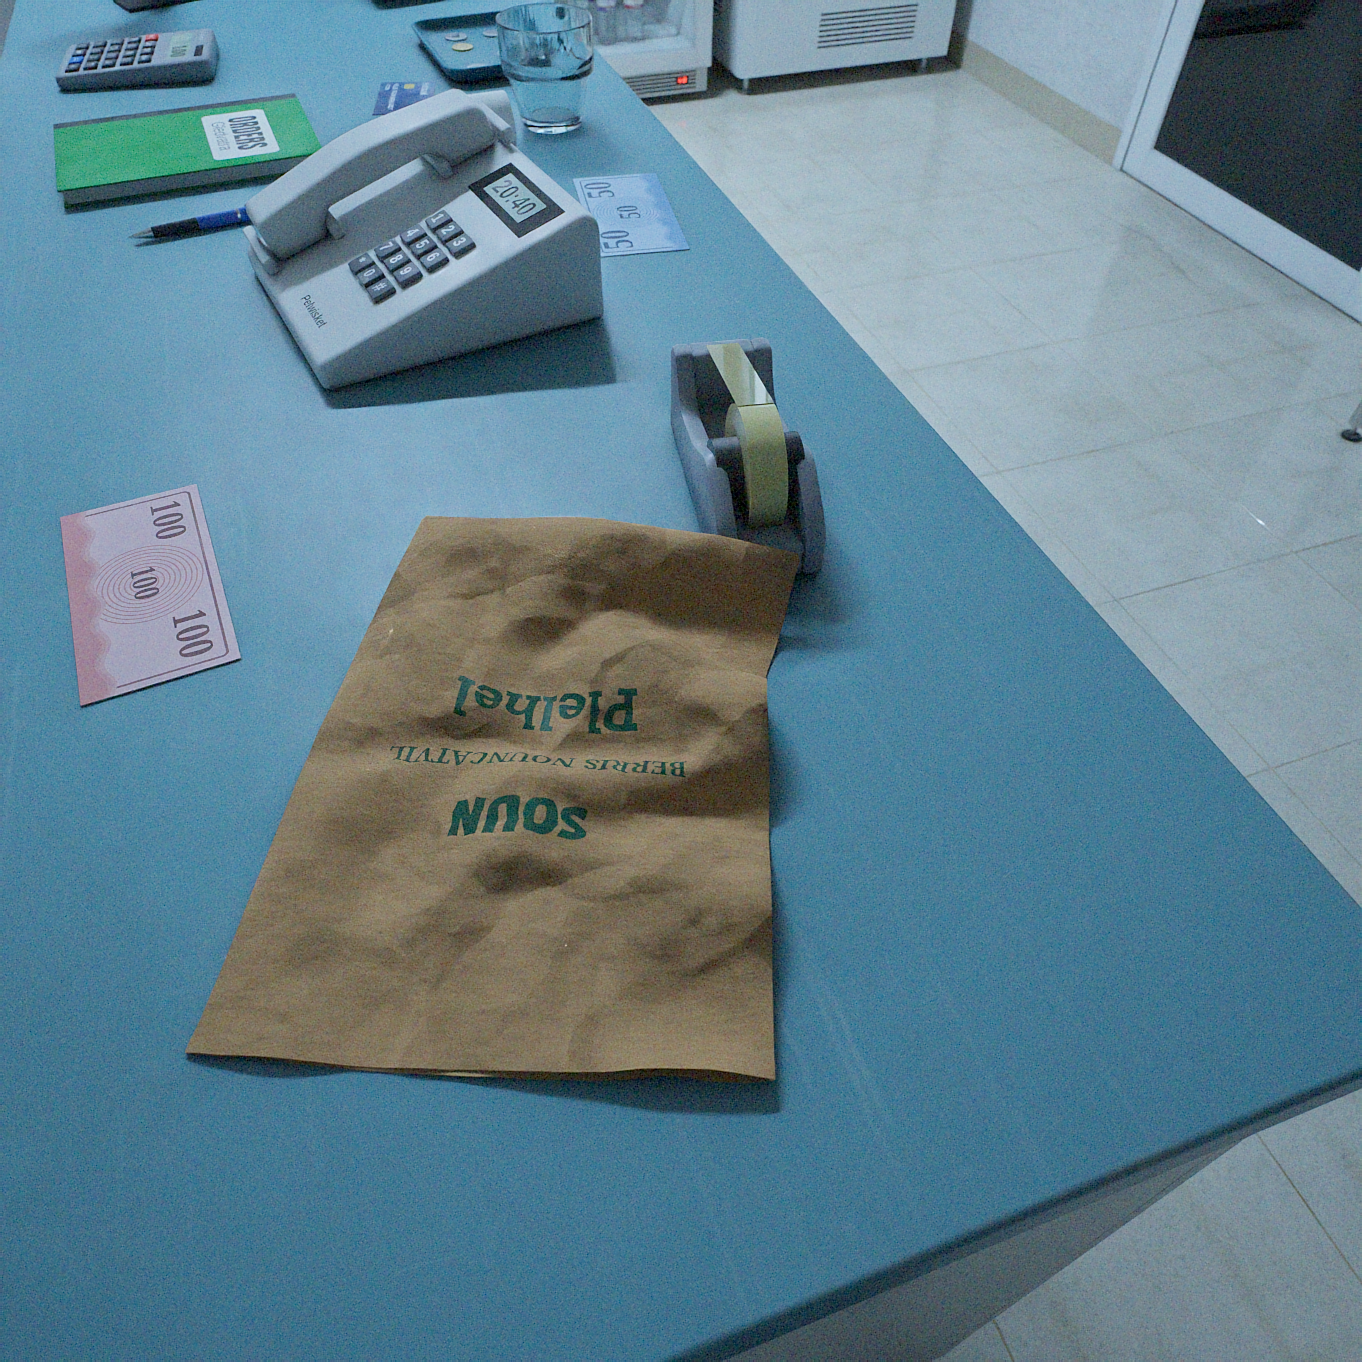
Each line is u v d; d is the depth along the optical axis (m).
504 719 0.451
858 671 0.480
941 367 2.330
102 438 0.598
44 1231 0.318
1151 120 2.920
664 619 0.495
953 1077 0.352
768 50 3.363
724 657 0.481
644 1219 0.321
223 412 0.617
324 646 0.487
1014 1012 0.368
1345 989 0.376
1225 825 0.423
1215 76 2.694
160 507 0.554
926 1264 0.321
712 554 0.493
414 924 0.382
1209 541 1.928
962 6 3.585
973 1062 0.356
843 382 0.646
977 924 0.392
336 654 0.483
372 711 0.454
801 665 0.482
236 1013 0.363
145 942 0.383
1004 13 3.390
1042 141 3.231
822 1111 0.344
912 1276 0.331
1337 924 0.393
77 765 0.438
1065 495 2.018
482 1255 0.314
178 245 0.762
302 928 0.381
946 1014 0.367
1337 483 2.053
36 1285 0.308
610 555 0.498
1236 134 2.677
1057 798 0.432
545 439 0.602
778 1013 0.367
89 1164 0.331
